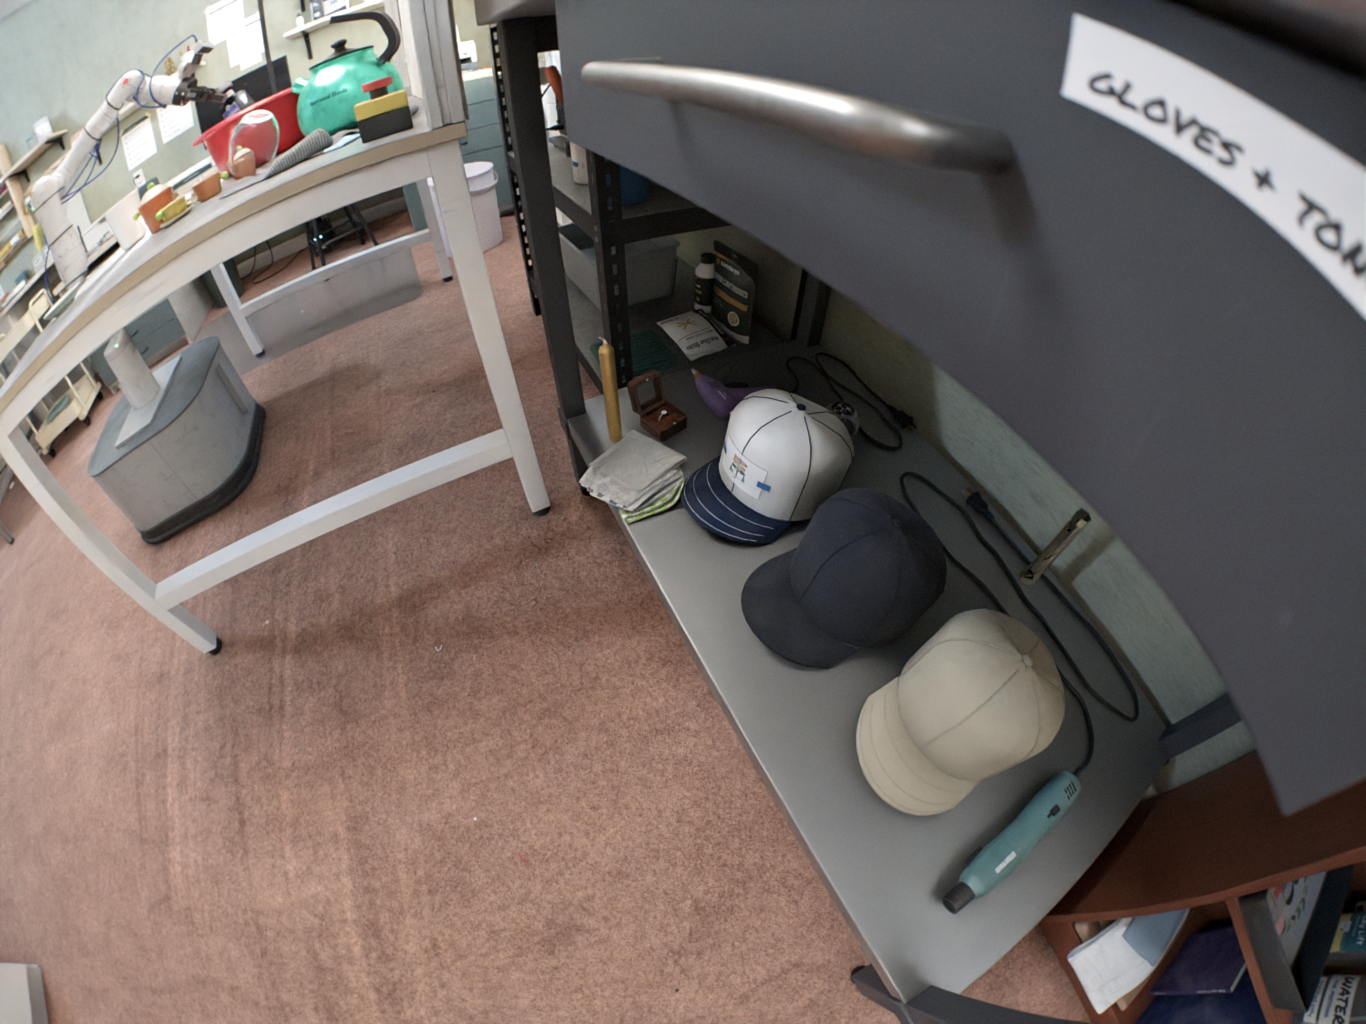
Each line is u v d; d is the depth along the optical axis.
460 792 0.688
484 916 0.577
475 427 1.178
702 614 0.634
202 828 0.584
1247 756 0.343
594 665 0.821
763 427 0.639
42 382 0.291
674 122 0.192
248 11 0.950
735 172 0.174
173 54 0.835
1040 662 0.457
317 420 1.229
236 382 1.098
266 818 0.623
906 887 0.428
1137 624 0.562
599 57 0.220
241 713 0.732
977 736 0.419
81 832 0.468
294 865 0.583
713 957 0.550
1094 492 0.097
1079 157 0.065
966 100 0.080
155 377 0.941
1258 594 0.058
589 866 0.630
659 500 0.736
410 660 0.819
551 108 1.560
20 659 0.678
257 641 0.825
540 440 1.144
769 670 0.588
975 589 0.646
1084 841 0.423
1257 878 0.158
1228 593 0.066
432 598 0.895
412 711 0.764
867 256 0.137
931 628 0.614
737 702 0.565
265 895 0.539
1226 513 0.064
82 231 1.007
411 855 0.622
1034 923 0.375
